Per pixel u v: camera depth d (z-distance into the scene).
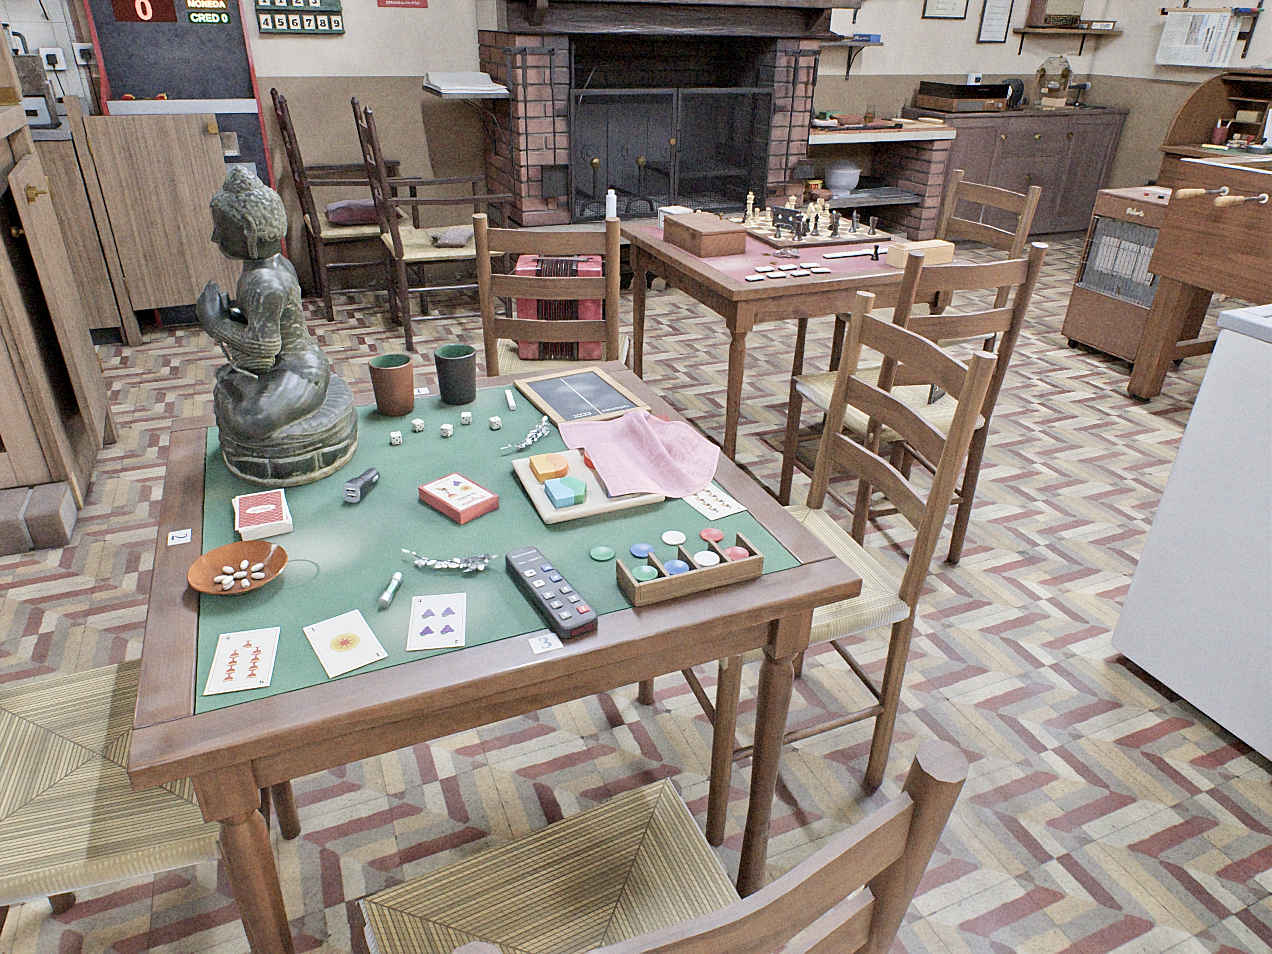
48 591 2.191
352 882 1.479
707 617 0.968
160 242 3.645
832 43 4.884
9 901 0.979
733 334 2.258
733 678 1.368
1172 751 1.786
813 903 0.555
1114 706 1.901
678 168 4.308
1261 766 1.755
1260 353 1.600
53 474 2.446
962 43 5.461
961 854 1.554
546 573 1.007
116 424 3.070
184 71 3.813
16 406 2.340
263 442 1.171
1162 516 1.841
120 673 1.276
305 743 0.820
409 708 0.851
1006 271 1.943
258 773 0.874
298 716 0.819
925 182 5.165
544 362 2.460
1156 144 5.611
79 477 2.579
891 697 1.574
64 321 2.378
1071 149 5.681
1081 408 3.382
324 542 1.089
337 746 0.898
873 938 0.675
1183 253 3.180
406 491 1.209
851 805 1.646
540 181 4.086
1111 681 1.974
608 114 4.643
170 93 3.828
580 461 1.261
